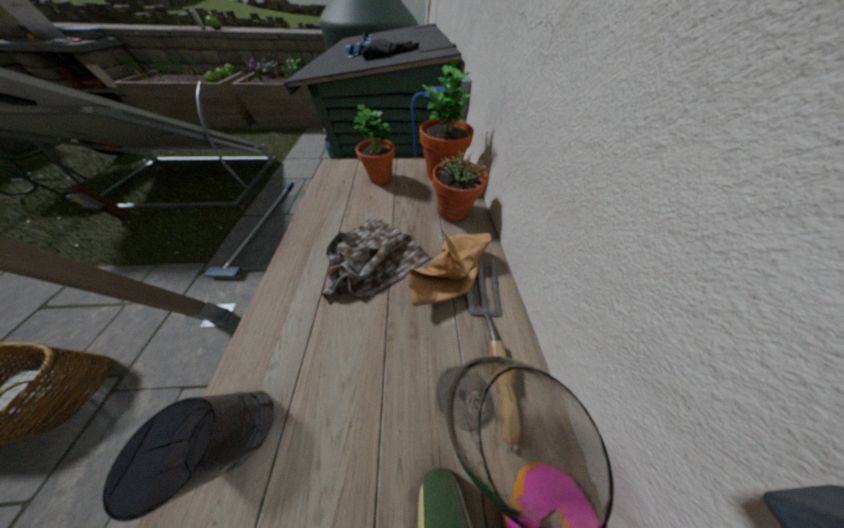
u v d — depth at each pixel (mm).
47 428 822
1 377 910
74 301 1181
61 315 1130
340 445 241
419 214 496
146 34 2390
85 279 671
